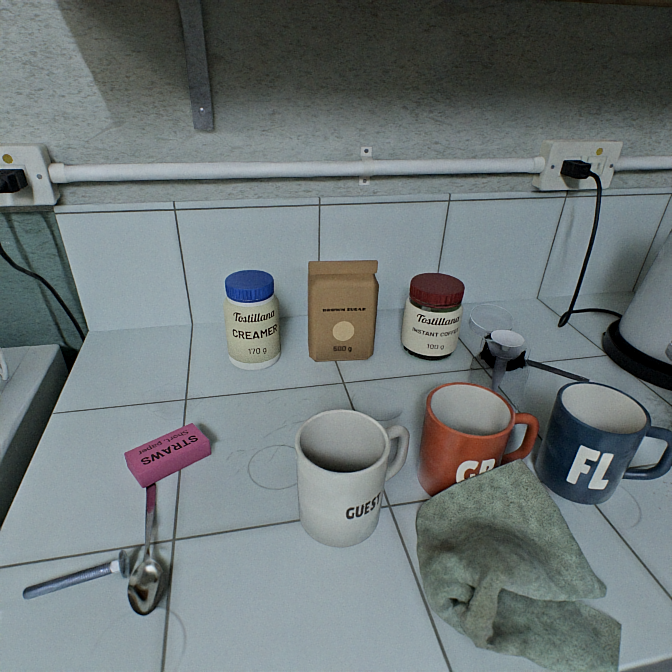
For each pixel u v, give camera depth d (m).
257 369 0.636
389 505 0.457
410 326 0.650
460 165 0.681
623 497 0.473
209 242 0.676
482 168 0.690
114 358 0.654
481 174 0.717
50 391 0.637
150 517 0.430
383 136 0.659
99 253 0.652
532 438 0.460
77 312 0.703
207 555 0.407
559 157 0.699
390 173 0.669
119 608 0.367
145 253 0.665
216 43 0.563
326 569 0.399
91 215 0.624
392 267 0.757
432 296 0.614
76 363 0.642
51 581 0.373
